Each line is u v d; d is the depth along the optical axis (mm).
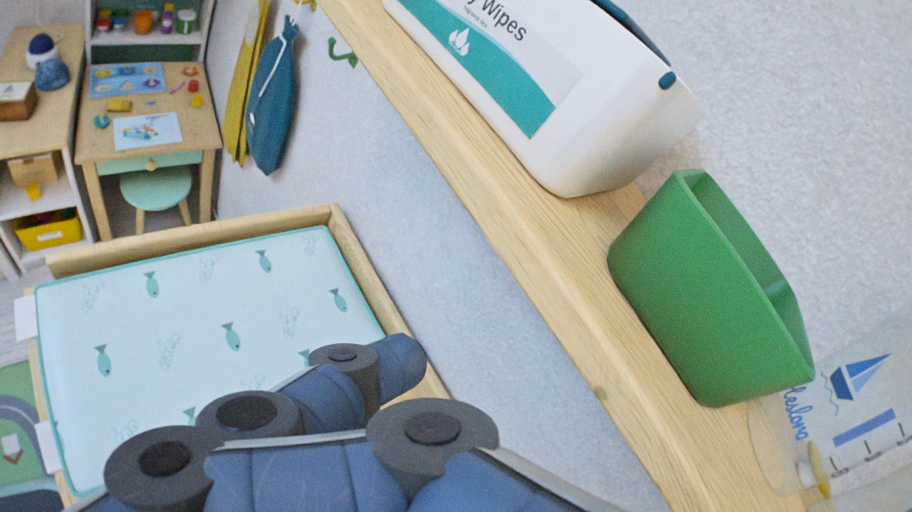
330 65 517
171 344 302
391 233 480
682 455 107
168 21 964
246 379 330
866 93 137
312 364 83
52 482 414
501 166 156
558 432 353
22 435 518
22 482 362
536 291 138
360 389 83
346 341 421
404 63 171
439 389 436
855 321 162
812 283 183
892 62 119
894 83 121
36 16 640
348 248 506
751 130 197
